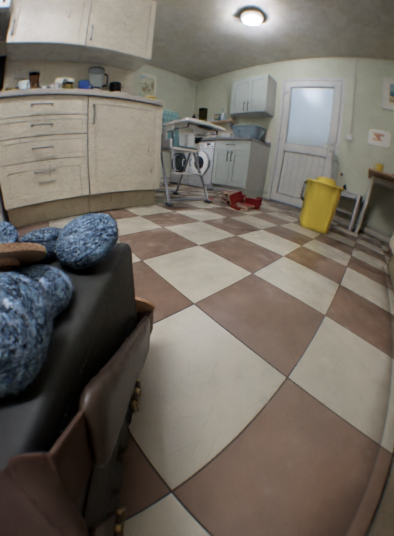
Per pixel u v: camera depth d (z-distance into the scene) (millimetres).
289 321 479
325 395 280
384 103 1011
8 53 552
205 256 800
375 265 907
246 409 278
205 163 2946
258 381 327
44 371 71
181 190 2727
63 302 102
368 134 1366
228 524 116
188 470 190
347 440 189
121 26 791
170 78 2724
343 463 156
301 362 360
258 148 2378
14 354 55
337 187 1151
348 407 245
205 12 1011
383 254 1160
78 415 57
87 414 60
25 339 60
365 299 575
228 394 305
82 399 63
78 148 1028
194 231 1074
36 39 550
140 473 181
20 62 708
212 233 1067
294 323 472
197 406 285
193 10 993
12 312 61
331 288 637
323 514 95
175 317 481
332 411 247
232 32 1316
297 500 128
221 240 980
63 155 989
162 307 511
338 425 220
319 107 1708
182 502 147
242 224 1299
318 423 233
